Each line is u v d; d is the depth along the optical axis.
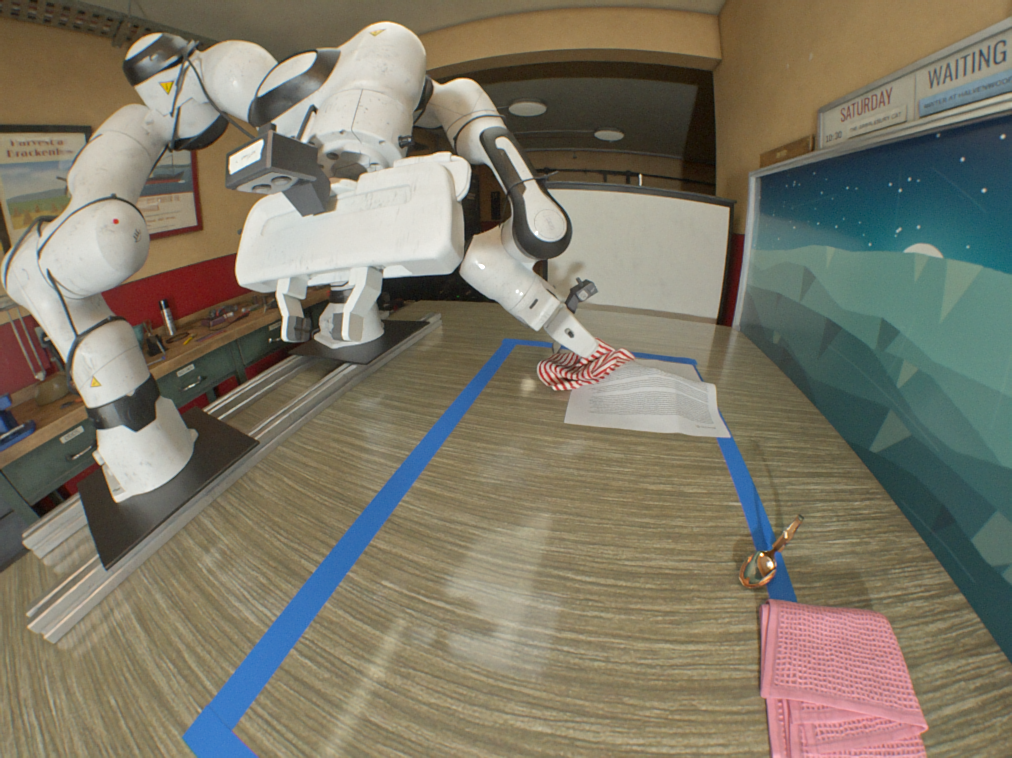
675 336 0.914
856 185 0.331
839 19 0.245
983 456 0.117
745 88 0.765
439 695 0.167
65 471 0.363
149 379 0.281
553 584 0.271
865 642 0.113
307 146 0.136
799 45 0.402
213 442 0.378
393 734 0.132
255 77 0.232
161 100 0.209
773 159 0.701
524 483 0.409
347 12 0.840
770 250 0.731
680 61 0.997
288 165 0.126
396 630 0.219
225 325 1.048
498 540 0.325
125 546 0.177
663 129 2.680
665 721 0.131
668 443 0.464
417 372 0.717
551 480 0.412
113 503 0.219
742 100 0.817
